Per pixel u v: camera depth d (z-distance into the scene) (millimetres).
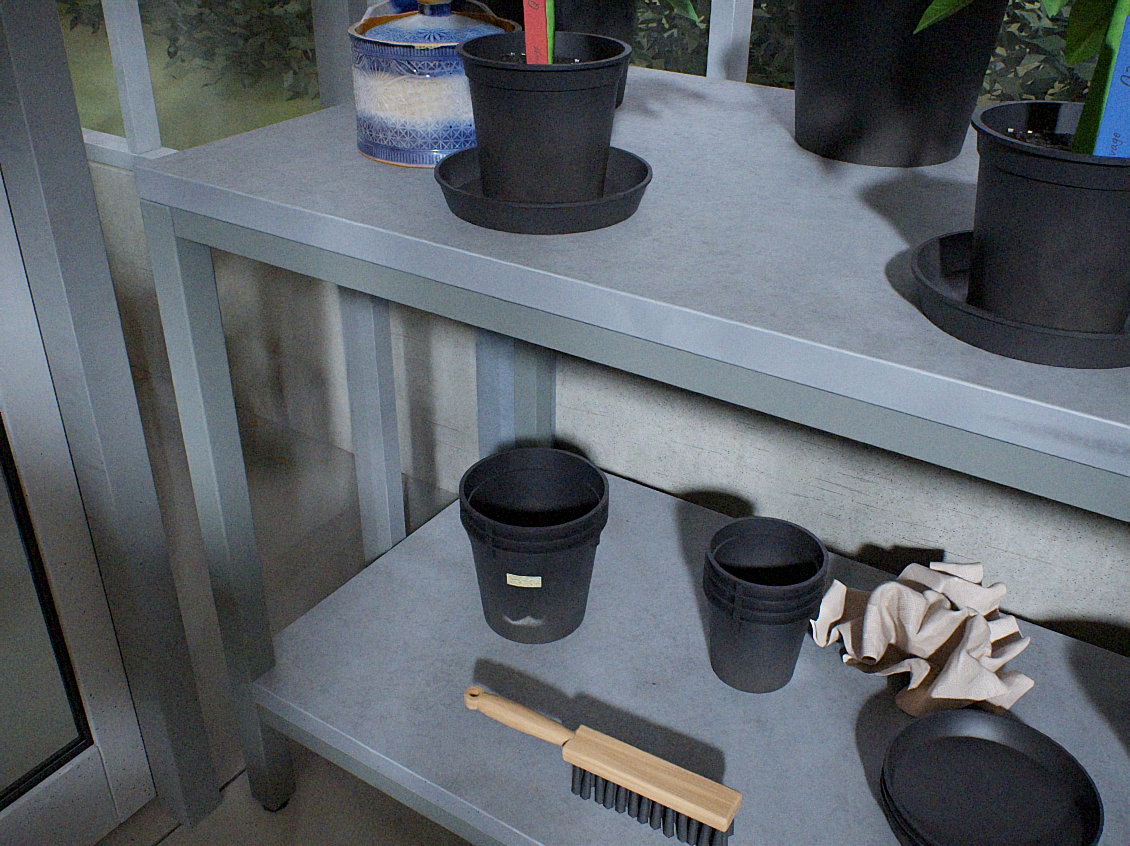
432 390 1859
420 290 818
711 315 683
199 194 910
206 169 934
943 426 629
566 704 1194
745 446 1547
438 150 935
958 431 625
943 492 1404
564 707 1190
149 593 1145
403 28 927
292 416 2110
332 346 1957
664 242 792
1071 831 1018
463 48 810
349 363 1381
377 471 1441
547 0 785
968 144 1028
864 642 1190
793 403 678
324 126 1057
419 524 1864
